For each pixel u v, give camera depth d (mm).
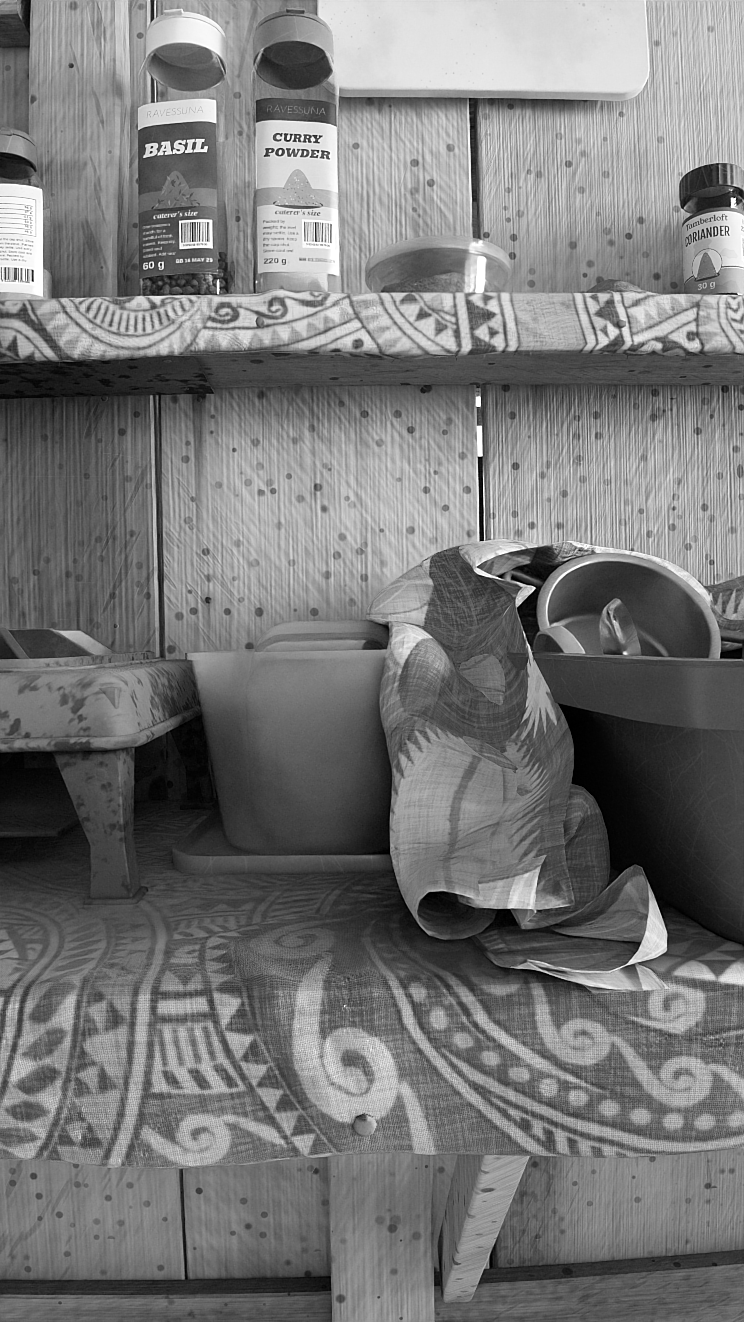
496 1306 730
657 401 734
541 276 728
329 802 621
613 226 728
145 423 720
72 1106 325
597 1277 734
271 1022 326
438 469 730
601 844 403
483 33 695
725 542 740
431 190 723
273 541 727
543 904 336
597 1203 753
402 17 693
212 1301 721
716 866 357
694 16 724
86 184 673
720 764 341
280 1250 745
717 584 717
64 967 348
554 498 733
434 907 405
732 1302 738
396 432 728
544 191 725
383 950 365
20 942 380
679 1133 330
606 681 377
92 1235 739
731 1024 333
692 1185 756
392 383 711
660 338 615
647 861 427
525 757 451
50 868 506
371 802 620
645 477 736
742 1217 758
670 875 402
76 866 510
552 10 697
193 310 603
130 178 713
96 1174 738
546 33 697
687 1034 332
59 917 416
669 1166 755
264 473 725
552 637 516
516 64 696
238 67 714
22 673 436
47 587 721
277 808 624
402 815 423
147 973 343
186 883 474
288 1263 746
